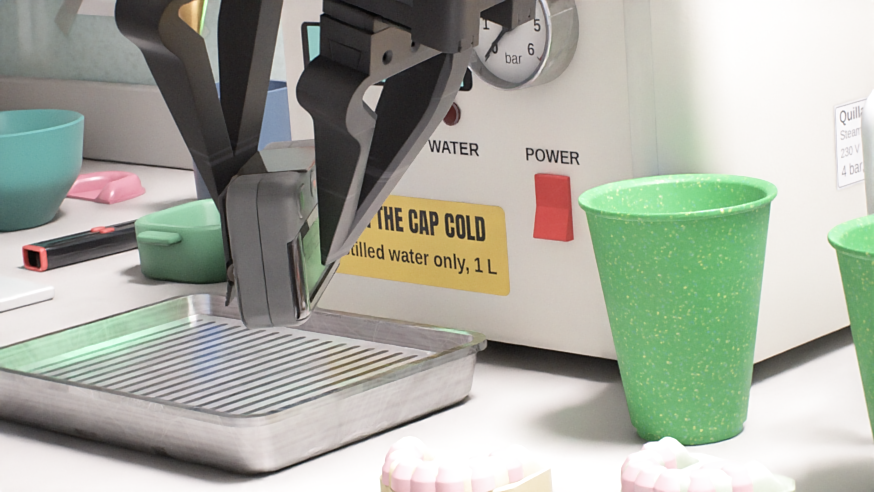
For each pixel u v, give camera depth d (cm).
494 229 115.7
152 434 105.5
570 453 102.6
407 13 64.4
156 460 106.0
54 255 146.8
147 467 105.0
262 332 118.4
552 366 116.6
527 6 65.7
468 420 108.6
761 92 108.1
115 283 142.0
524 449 95.9
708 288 99.9
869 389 92.0
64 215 164.3
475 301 117.5
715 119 106.3
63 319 133.9
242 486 101.3
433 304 119.5
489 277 116.5
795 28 109.7
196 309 124.0
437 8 63.6
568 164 111.7
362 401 105.5
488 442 105.0
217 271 139.7
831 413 105.6
